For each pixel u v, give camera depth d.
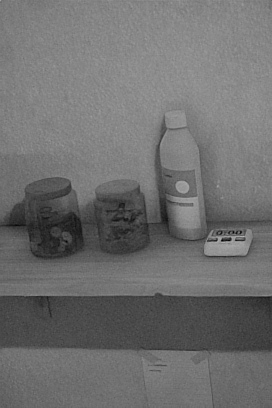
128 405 1.705
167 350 1.639
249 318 1.576
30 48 1.494
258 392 1.626
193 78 1.445
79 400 1.728
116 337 1.657
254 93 1.430
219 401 1.653
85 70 1.485
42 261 1.458
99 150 1.530
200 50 1.426
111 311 1.639
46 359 1.712
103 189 1.442
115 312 1.638
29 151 1.563
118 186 1.446
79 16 1.454
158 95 1.470
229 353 1.611
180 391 1.664
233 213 1.512
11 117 1.548
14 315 1.694
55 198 1.435
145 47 1.446
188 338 1.621
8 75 1.521
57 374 1.719
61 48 1.481
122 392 1.698
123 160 1.526
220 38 1.412
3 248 1.529
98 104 1.501
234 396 1.641
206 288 1.314
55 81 1.504
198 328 1.608
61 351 1.698
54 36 1.476
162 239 1.480
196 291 1.320
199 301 1.588
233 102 1.444
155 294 1.338
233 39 1.407
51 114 1.528
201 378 1.643
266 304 1.559
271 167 1.467
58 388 1.730
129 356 1.665
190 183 1.426
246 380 1.623
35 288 1.385
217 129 1.466
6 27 1.491
